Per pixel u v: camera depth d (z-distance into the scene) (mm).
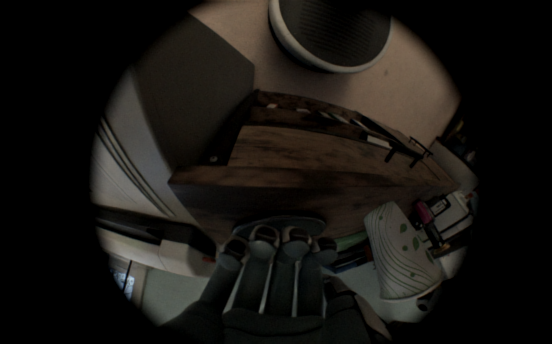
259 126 177
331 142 181
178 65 51
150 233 88
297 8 169
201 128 121
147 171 66
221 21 255
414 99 592
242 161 114
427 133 856
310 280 62
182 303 220
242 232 99
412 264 64
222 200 74
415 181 118
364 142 227
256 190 71
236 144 133
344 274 408
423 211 139
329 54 297
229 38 333
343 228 158
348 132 368
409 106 648
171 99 59
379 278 90
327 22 203
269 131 169
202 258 142
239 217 93
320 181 80
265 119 313
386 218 110
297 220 90
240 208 83
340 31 224
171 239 112
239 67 221
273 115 308
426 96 547
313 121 333
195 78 80
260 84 555
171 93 56
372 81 545
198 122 111
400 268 71
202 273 130
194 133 107
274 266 73
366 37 226
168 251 100
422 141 948
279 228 98
